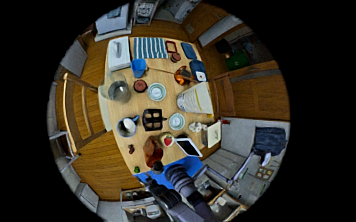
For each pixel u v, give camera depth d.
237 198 0.497
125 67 0.328
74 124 0.215
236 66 1.588
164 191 0.181
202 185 0.956
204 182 0.962
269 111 0.545
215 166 1.186
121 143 0.357
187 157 0.671
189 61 0.477
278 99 0.338
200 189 0.875
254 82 0.700
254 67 0.591
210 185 0.945
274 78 0.307
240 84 0.975
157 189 0.185
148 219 0.521
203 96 0.289
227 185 0.724
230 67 1.793
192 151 0.422
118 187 0.909
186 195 0.351
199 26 0.827
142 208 0.622
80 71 0.557
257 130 0.760
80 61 0.463
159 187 0.195
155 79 0.403
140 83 0.322
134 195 0.854
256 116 0.807
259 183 0.427
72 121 0.202
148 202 0.701
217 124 0.496
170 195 0.150
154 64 0.393
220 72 1.671
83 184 0.526
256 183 0.488
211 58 1.538
